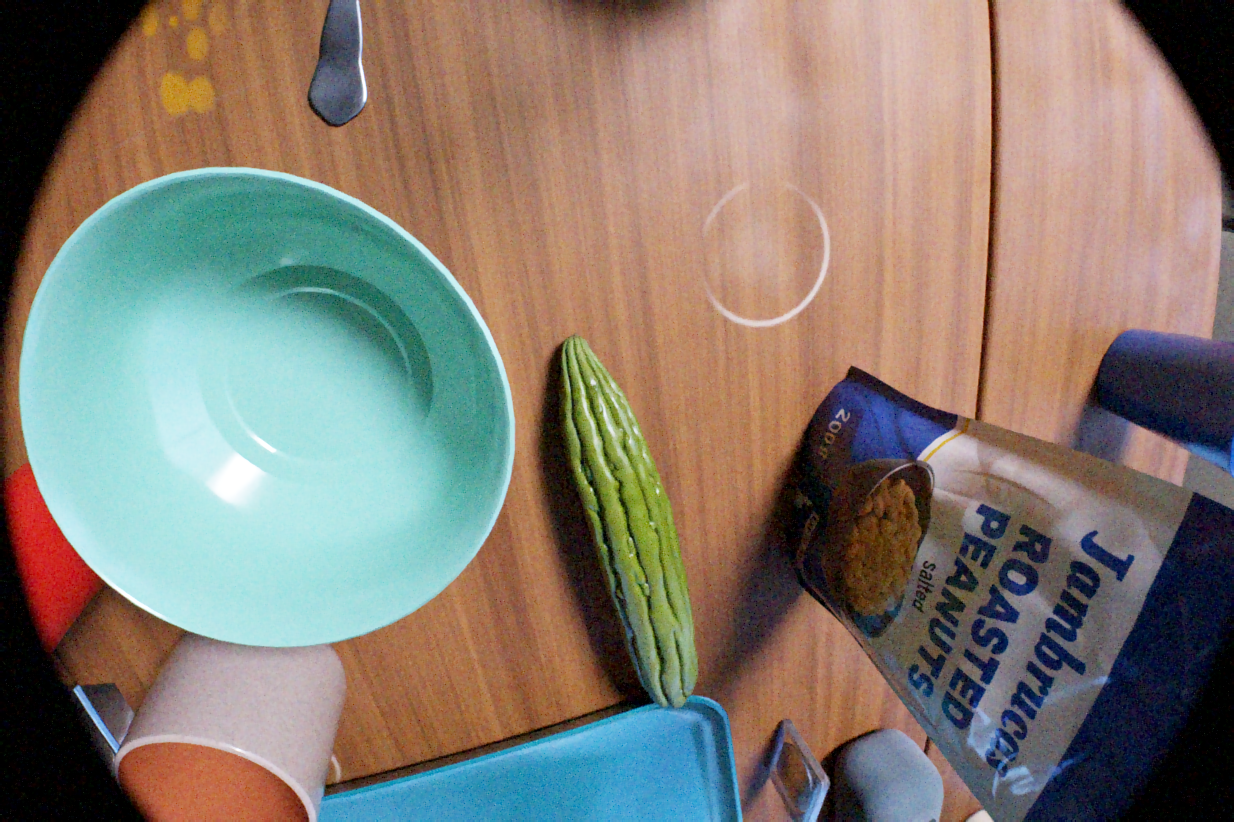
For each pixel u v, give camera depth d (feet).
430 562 0.604
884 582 0.694
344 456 0.711
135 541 0.523
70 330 0.450
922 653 0.637
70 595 0.483
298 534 0.674
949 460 0.657
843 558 0.773
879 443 0.753
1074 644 0.487
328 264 0.626
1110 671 0.458
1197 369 0.842
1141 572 0.436
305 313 0.646
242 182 0.424
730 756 1.014
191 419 0.626
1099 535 0.474
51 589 0.449
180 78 0.540
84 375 0.489
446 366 0.684
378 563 0.643
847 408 0.837
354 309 0.659
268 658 0.665
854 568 0.750
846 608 0.765
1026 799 0.518
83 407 0.493
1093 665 0.472
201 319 0.604
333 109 0.592
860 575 0.739
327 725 0.683
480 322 0.495
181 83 0.542
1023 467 0.569
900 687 0.683
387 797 0.912
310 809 0.581
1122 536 0.454
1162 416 0.912
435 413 0.709
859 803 1.059
